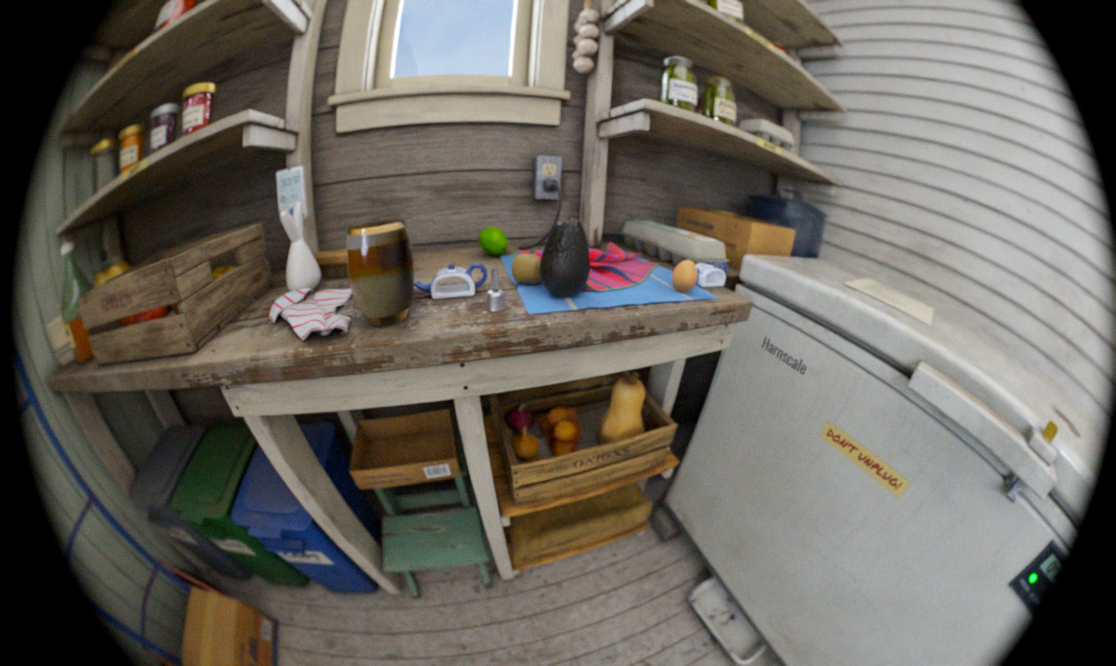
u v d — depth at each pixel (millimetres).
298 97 384
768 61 534
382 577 559
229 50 237
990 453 111
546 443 751
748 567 541
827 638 265
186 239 413
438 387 375
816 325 428
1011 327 232
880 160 598
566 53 616
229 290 309
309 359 274
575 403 883
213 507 321
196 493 317
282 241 565
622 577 758
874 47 423
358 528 541
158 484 254
